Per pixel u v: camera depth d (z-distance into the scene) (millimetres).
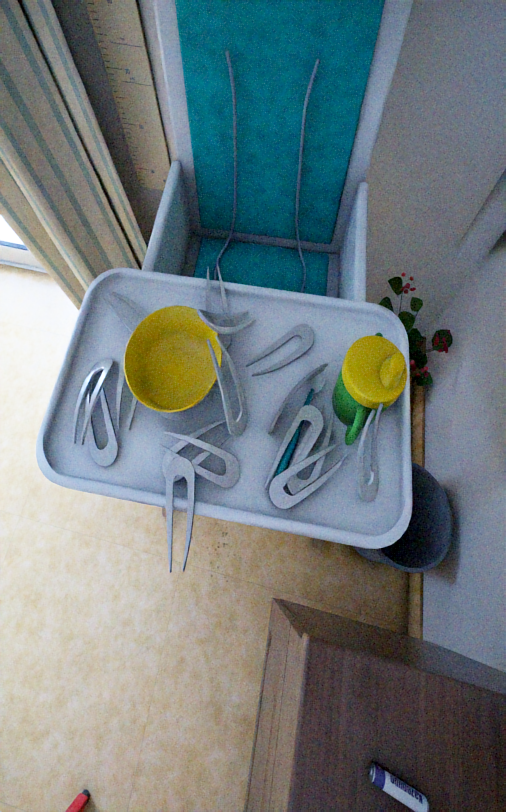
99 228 977
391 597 1036
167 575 1067
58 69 673
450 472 926
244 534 1102
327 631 480
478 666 592
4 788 909
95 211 937
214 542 1096
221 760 919
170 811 887
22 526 1123
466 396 905
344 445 417
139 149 882
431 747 262
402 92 670
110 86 774
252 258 724
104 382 430
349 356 362
